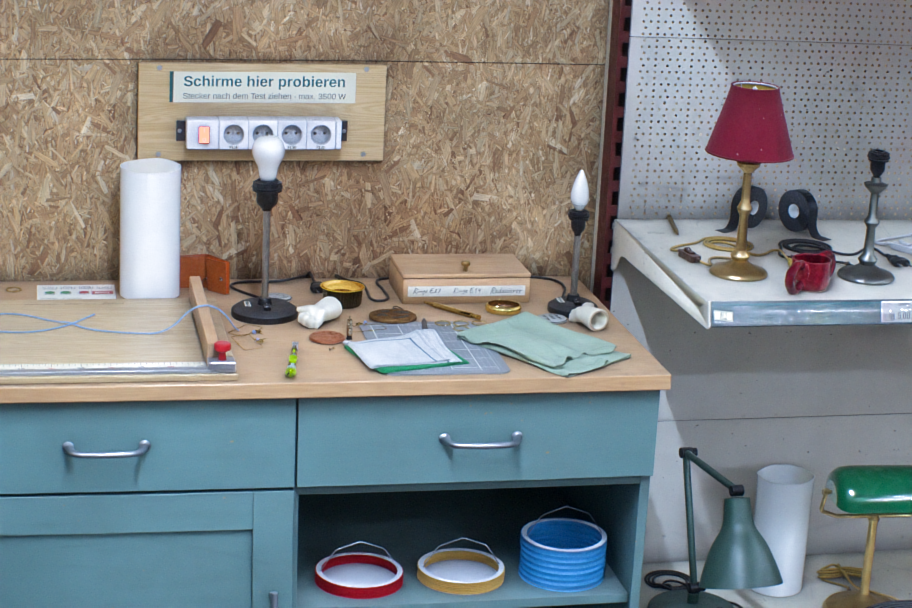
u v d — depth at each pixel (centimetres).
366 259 385.4
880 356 405.9
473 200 386.6
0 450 315.3
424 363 331.2
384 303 368.3
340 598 343.2
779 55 381.9
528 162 386.8
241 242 379.0
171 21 363.8
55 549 323.1
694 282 342.6
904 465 376.1
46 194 368.1
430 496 392.2
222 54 367.7
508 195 387.9
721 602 384.5
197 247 377.5
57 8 358.5
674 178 384.6
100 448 318.9
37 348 327.2
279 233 380.2
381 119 376.1
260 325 350.7
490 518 382.6
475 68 379.0
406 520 379.5
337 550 363.6
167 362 323.5
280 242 380.7
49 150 365.8
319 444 326.9
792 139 387.6
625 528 353.0
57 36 360.0
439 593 347.4
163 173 354.8
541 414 333.9
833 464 410.9
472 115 381.6
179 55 366.0
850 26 383.3
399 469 331.3
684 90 379.8
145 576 327.9
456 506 387.8
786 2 379.0
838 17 382.2
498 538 373.1
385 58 374.6
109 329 339.7
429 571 356.0
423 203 384.6
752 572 352.4
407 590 348.0
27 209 368.1
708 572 356.3
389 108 377.6
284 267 382.3
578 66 383.3
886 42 385.9
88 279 374.6
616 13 375.5
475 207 387.1
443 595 346.7
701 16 376.2
